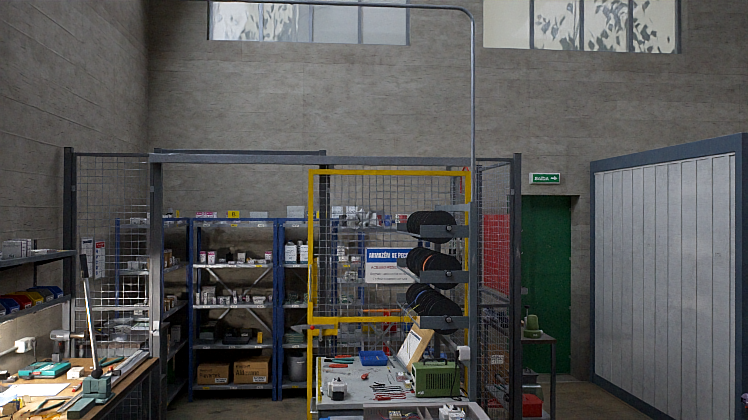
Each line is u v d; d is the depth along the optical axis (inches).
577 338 266.55
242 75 252.62
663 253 209.46
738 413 169.62
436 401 122.77
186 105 250.53
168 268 214.55
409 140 258.42
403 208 257.91
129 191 225.21
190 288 231.47
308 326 164.55
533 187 262.90
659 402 211.10
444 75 260.00
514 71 262.68
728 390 174.78
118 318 199.04
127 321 199.22
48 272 157.39
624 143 266.67
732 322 174.05
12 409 110.22
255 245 252.40
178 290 249.51
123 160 218.00
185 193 250.14
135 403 167.52
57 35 161.80
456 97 260.36
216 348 232.24
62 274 166.11
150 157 161.71
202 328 237.49
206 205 250.83
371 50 257.39
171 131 249.90
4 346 135.14
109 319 198.16
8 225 136.74
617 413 220.31
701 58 270.19
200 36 251.29
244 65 252.73
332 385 123.98
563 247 275.79
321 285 168.36
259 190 252.76
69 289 162.53
